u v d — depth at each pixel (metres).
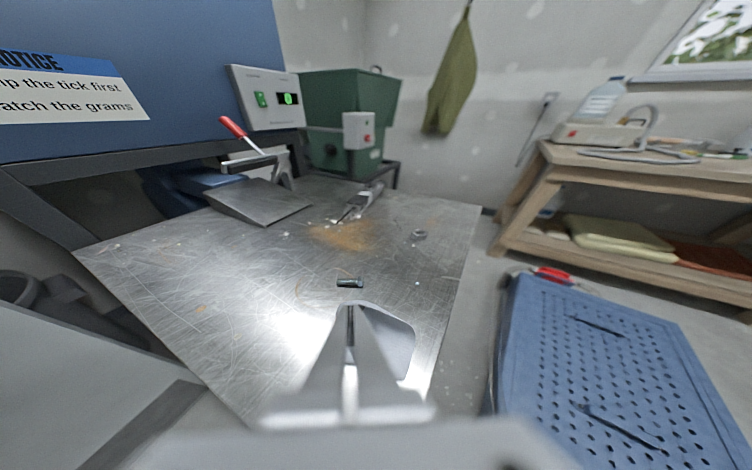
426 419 0.054
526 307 0.860
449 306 0.263
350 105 0.946
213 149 0.475
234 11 0.408
